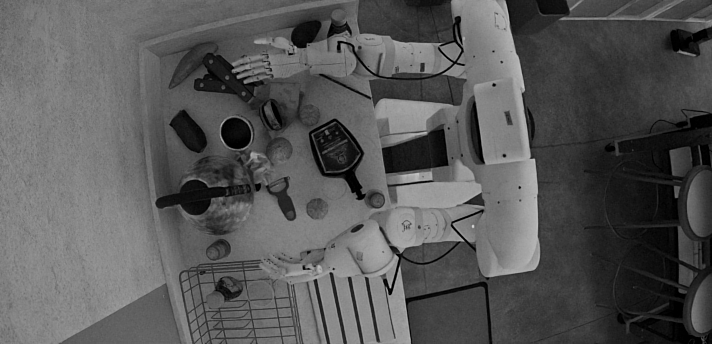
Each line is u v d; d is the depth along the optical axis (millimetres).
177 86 976
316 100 972
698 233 1070
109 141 711
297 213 961
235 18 881
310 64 798
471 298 1789
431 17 1854
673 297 1395
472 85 573
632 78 1839
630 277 1792
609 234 1804
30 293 411
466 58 586
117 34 772
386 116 1453
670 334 1545
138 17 753
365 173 964
